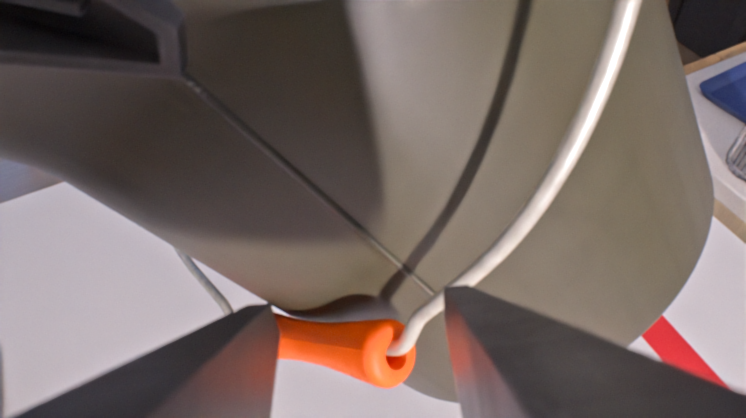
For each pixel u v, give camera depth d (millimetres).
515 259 187
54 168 176
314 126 144
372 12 131
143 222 196
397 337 181
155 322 550
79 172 172
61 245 624
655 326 511
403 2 132
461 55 143
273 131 144
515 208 175
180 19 94
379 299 196
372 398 485
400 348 176
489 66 148
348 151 151
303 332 212
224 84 135
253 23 126
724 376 477
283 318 232
